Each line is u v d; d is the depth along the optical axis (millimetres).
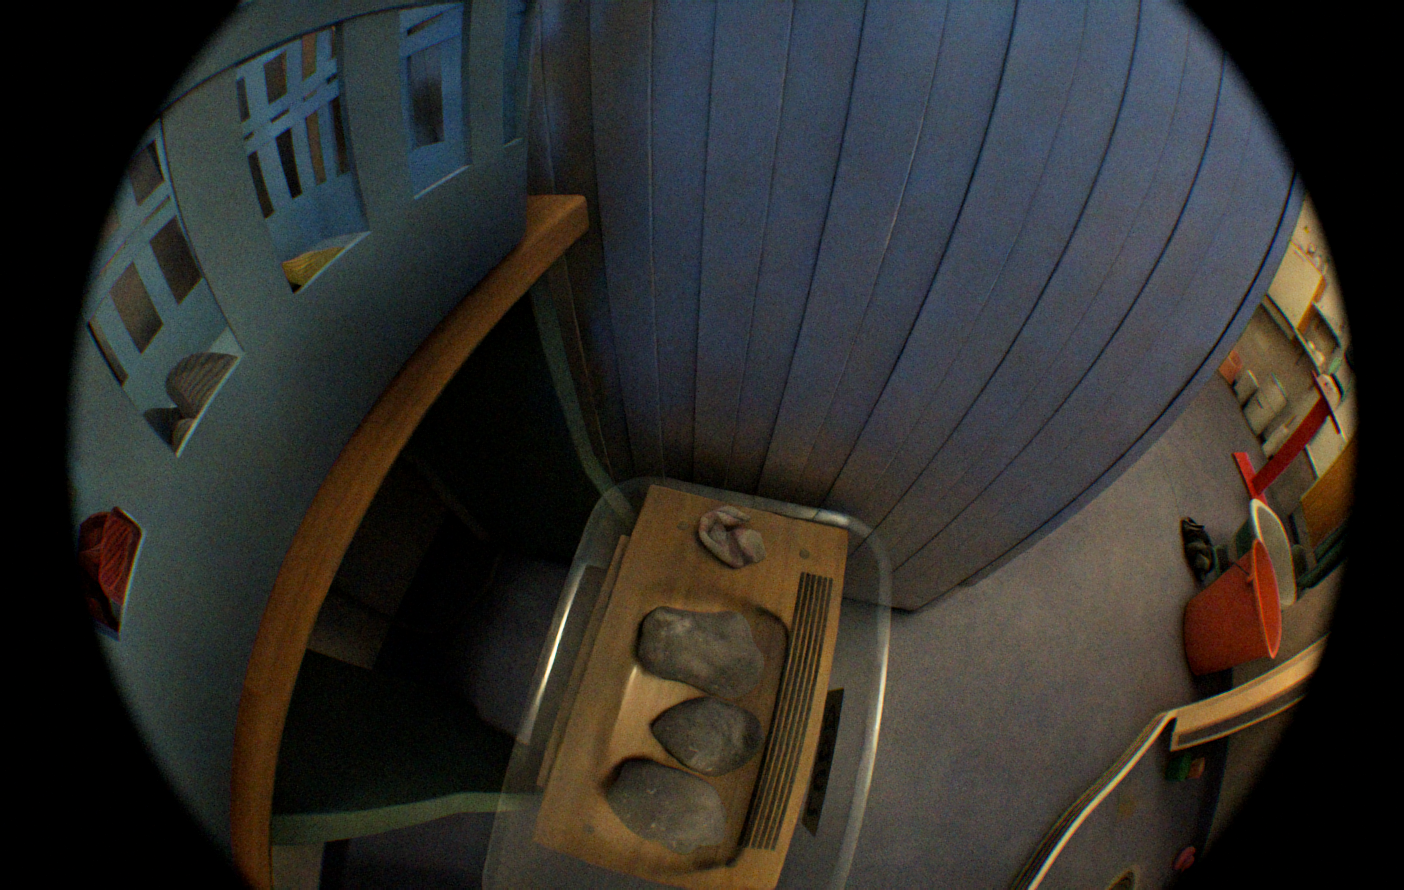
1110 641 431
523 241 125
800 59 107
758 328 222
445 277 84
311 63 91
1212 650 279
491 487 346
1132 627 437
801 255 180
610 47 114
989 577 524
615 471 399
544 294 168
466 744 226
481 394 227
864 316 195
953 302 169
